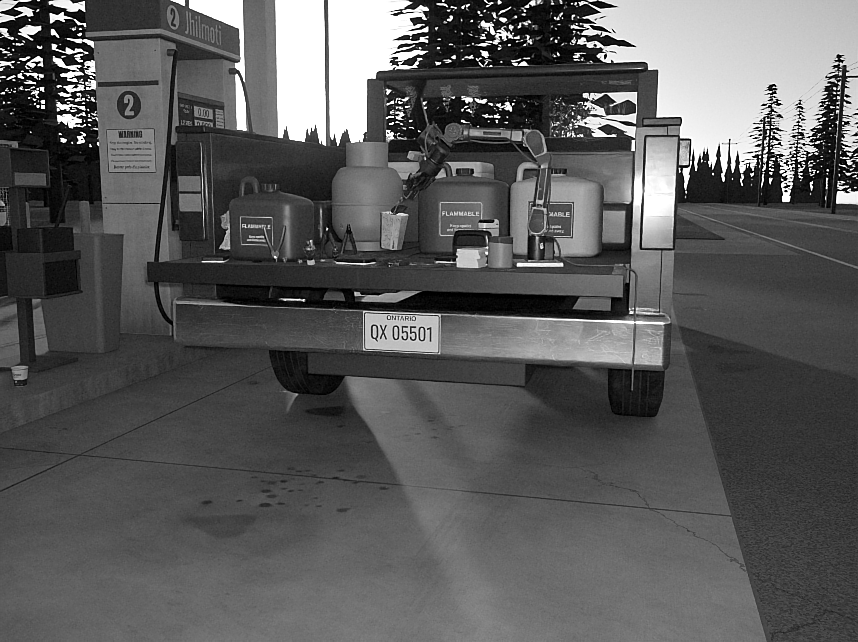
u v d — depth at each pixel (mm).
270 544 2598
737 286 10082
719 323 7148
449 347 3053
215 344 3295
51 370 4566
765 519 2819
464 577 2380
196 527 2728
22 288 4468
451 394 4561
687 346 6049
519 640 2045
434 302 4579
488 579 2369
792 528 2744
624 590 2307
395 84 5530
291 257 2904
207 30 5939
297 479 3191
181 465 3349
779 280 10823
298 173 4140
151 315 5717
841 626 2120
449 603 2229
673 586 2332
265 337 3232
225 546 2582
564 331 2940
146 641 2033
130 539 2632
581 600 2249
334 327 3154
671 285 2933
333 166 4605
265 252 2921
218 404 4321
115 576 2377
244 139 3565
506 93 5992
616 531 2712
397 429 3876
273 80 7413
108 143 5611
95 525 2741
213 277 2818
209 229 3347
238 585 2326
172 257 5667
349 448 3583
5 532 2682
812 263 13592
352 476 3228
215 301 3271
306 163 4233
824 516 2848
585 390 4669
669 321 2858
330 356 3349
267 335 3229
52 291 4511
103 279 4983
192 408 4239
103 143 5621
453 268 2691
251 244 2940
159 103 5477
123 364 4735
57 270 4543
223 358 5529
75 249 4940
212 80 6282
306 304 3179
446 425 3947
